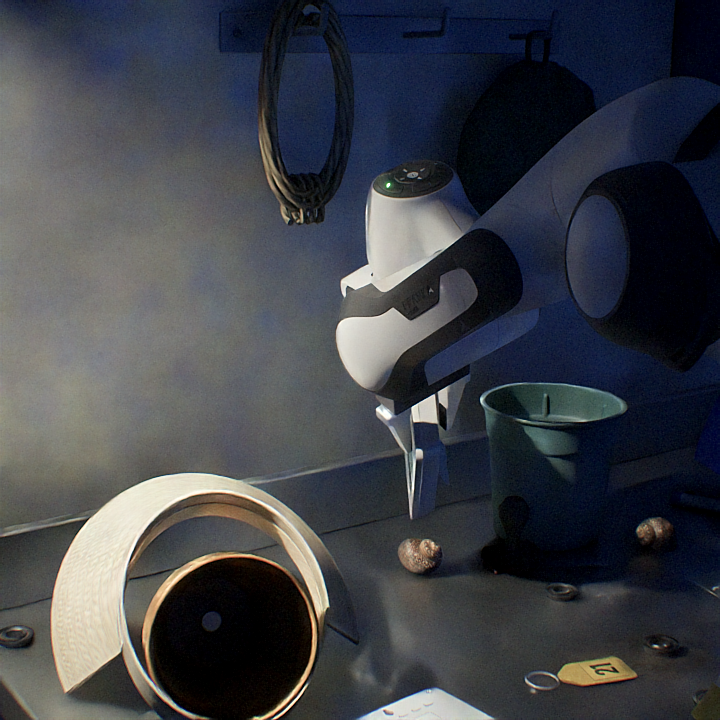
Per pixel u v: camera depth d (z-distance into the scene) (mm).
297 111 1394
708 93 795
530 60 1490
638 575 1420
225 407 1418
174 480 1296
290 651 1129
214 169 1351
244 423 1436
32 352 1279
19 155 1232
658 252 678
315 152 1417
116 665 1196
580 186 834
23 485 1302
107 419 1340
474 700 1153
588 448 1437
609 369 1748
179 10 1294
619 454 1767
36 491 1311
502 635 1274
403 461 1553
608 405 1527
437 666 1211
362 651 1235
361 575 1401
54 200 1260
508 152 1483
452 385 1306
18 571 1298
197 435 1405
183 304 1363
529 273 900
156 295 1343
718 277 669
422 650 1240
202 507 1175
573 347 1701
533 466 1445
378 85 1446
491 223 911
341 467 1502
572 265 725
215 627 1275
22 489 1302
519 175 1503
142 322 1340
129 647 1064
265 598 1173
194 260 1360
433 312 969
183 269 1354
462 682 1183
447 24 1384
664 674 1207
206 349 1389
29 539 1298
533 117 1494
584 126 848
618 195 698
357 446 1532
